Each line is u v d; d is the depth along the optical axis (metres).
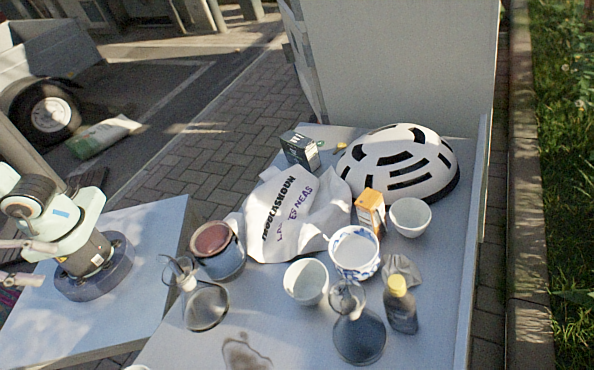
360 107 1.106
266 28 4.228
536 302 1.270
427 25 0.874
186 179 2.292
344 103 1.120
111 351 0.780
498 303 1.377
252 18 4.494
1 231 2.149
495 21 0.811
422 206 0.734
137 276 0.892
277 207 0.838
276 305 0.674
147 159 2.543
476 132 1.007
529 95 2.199
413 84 0.988
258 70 3.370
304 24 1.005
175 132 2.762
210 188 2.186
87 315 0.831
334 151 0.989
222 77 3.385
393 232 0.754
